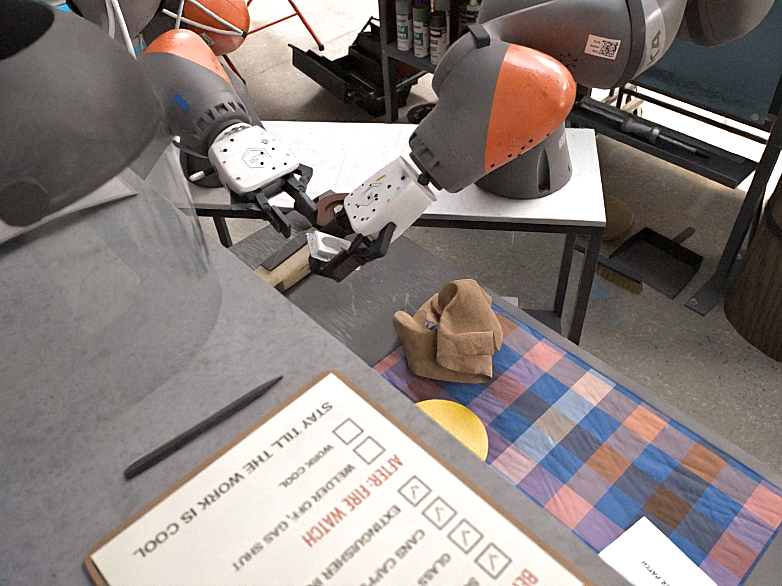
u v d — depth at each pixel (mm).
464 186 831
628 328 2298
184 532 451
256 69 3890
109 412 533
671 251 2528
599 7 792
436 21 2536
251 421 518
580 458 953
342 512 454
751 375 2125
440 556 429
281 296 616
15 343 594
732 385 2102
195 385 547
